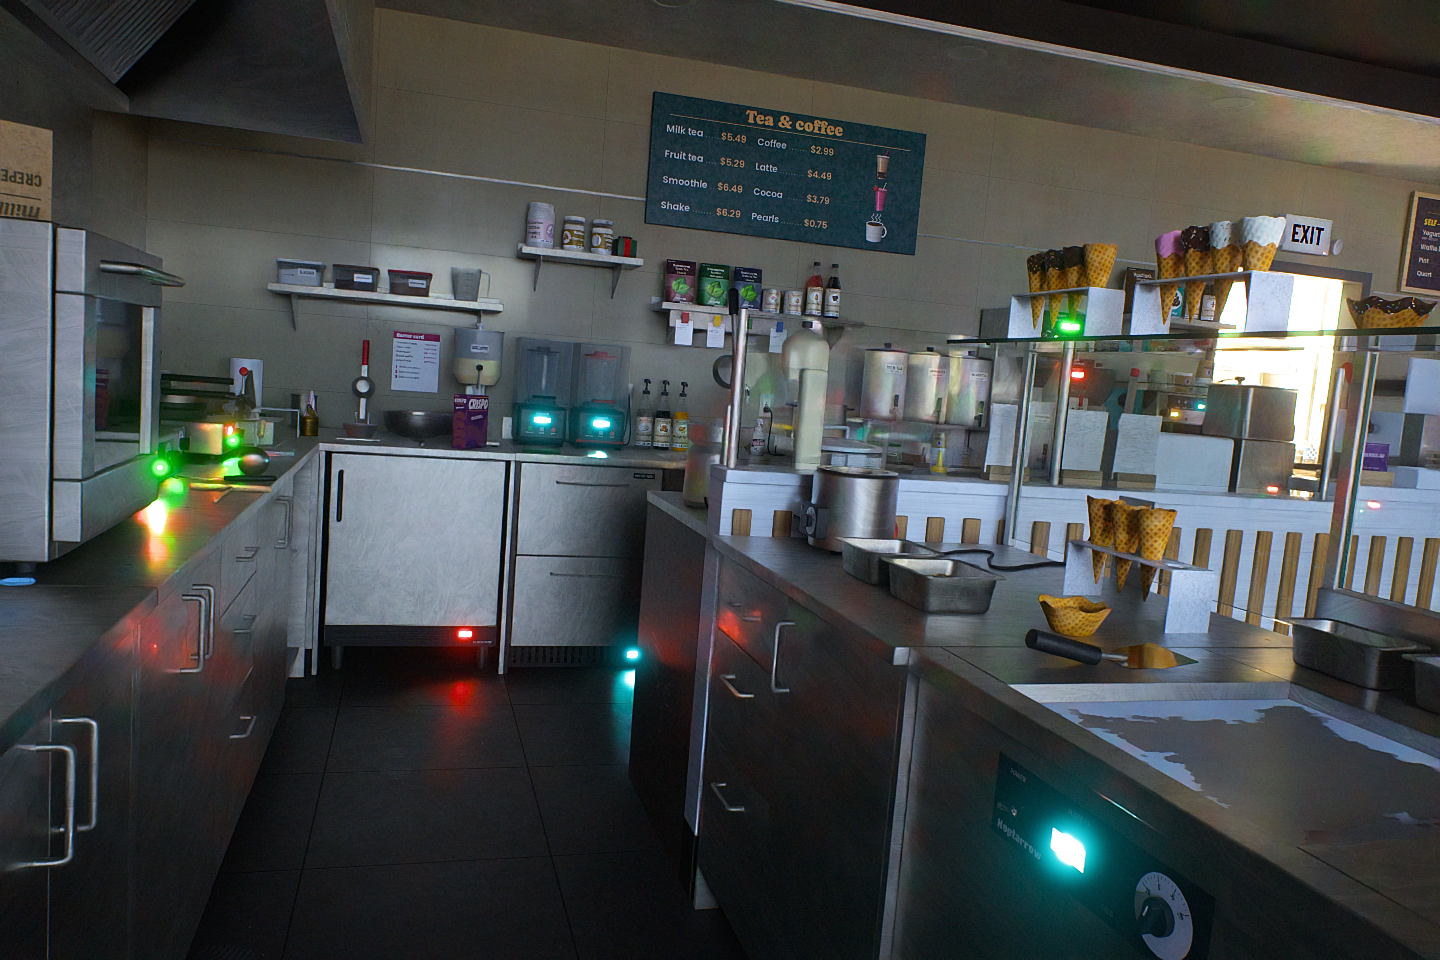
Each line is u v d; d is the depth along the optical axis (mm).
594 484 4153
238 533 2283
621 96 4747
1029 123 5325
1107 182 5491
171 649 1682
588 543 4214
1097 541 1909
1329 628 1566
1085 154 5435
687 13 4198
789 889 1869
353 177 4479
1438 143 5215
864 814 1584
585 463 4149
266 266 4428
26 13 2604
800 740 1851
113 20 2999
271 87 3643
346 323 4543
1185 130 5344
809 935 1770
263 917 2268
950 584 1691
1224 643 1646
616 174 4784
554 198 4721
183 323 4367
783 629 1961
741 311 2382
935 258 5273
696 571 2563
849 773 1644
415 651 4385
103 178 3685
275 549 2927
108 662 1327
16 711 956
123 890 1455
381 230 4536
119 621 1280
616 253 4695
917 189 5177
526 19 4427
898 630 1557
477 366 4154
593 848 2717
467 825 2792
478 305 4436
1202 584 1698
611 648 4355
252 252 4406
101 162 3653
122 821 1432
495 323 4717
